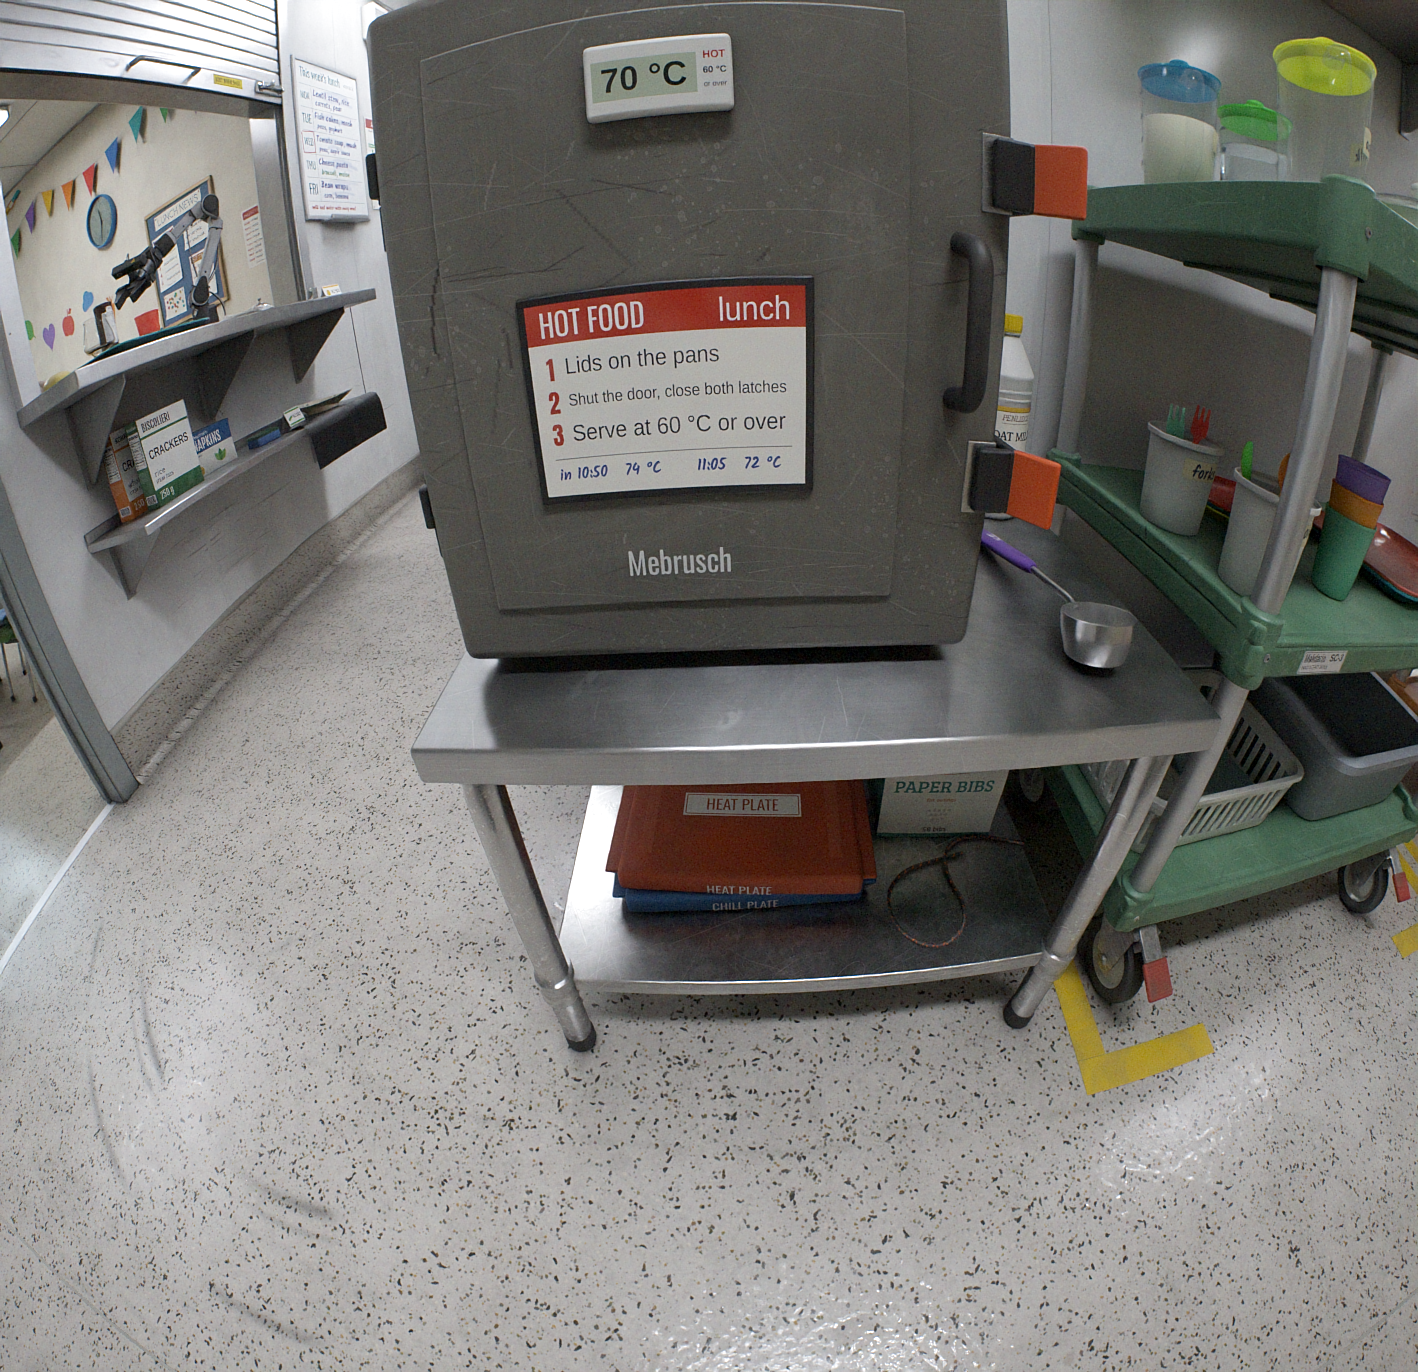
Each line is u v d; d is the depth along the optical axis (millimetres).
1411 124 331
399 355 2483
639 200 300
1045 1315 392
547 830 1028
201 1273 391
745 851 694
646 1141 619
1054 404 771
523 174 289
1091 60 489
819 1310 449
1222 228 332
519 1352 412
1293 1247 328
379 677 1443
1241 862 594
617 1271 494
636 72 251
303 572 1900
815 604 442
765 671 475
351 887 923
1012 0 465
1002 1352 374
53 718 1392
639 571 429
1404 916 596
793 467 383
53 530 843
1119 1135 532
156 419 994
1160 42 445
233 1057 647
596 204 301
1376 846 552
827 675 466
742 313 332
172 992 711
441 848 997
